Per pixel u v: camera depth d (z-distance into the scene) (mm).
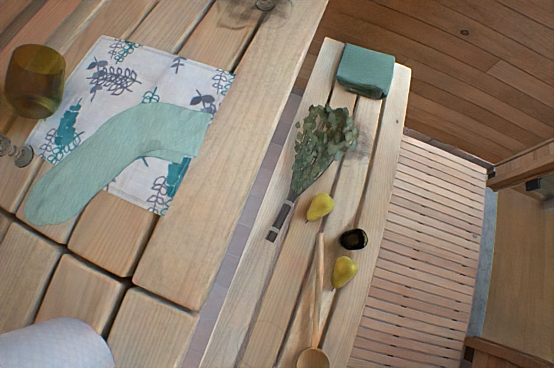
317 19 436
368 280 737
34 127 327
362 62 951
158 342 256
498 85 923
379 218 804
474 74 933
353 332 684
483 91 986
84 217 295
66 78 359
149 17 411
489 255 1260
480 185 1391
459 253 1247
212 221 307
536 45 713
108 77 363
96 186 305
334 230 781
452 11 755
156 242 293
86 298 264
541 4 609
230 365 633
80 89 353
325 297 714
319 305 667
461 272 1213
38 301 262
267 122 357
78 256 297
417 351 1081
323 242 744
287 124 1434
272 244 754
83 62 370
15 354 153
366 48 1041
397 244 1255
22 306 250
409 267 1219
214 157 334
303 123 896
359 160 866
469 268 1224
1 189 294
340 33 1021
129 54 380
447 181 1384
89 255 280
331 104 932
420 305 1148
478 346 1011
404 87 990
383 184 843
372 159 882
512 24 695
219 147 339
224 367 630
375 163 867
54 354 178
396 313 1131
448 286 1186
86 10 412
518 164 1200
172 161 325
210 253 294
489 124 1129
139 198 308
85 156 315
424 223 1290
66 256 278
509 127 1086
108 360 234
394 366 1054
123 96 354
